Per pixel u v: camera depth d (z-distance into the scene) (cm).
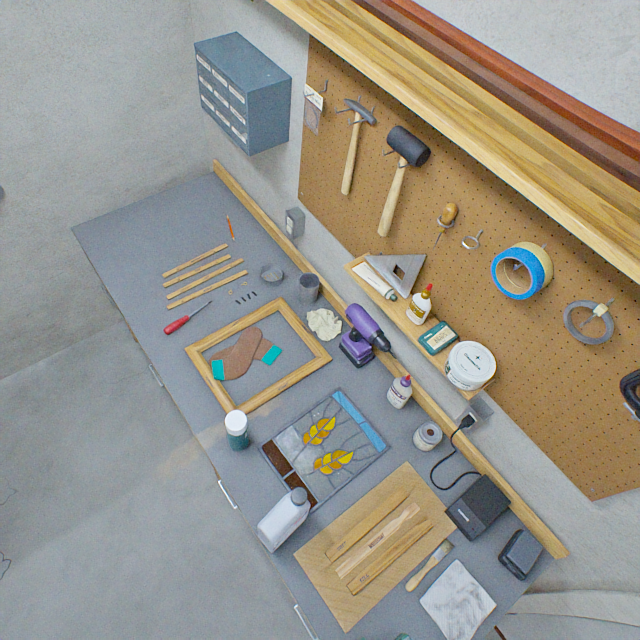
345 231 146.9
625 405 88.5
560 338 96.9
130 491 218.5
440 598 125.5
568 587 141.2
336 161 133.6
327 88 121.8
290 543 131.4
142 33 164.3
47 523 208.6
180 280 178.9
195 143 212.0
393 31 82.1
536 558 128.8
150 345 163.1
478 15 82.0
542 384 107.2
